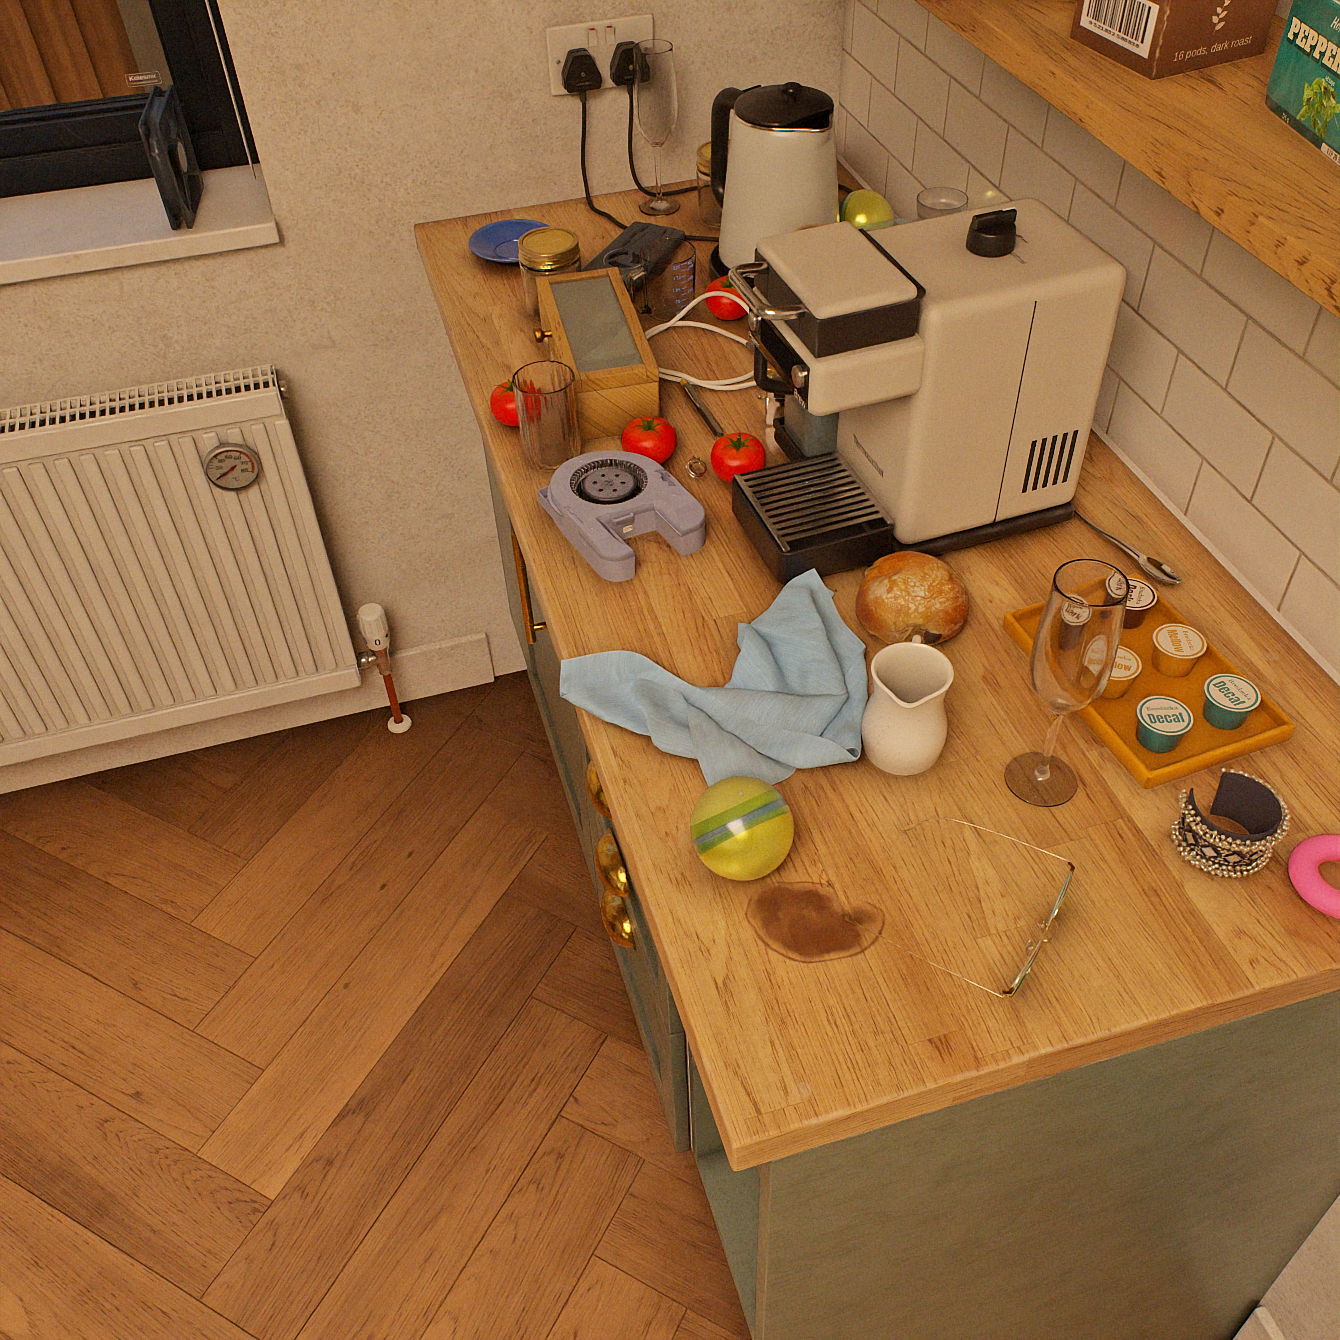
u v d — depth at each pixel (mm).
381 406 2015
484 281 1707
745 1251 1530
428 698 2434
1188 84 949
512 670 2473
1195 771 1066
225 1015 1968
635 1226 1721
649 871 1015
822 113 1537
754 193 1559
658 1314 1643
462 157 1795
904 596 1158
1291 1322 1476
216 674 2151
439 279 1714
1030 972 940
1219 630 1188
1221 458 1224
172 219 1733
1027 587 1239
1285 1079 1062
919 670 1062
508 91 1754
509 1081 1874
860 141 1852
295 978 2009
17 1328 1663
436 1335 1635
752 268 1116
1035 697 1135
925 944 959
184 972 2025
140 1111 1863
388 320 1923
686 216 1821
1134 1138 1057
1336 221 792
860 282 1069
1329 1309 1397
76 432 1791
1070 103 967
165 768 2330
